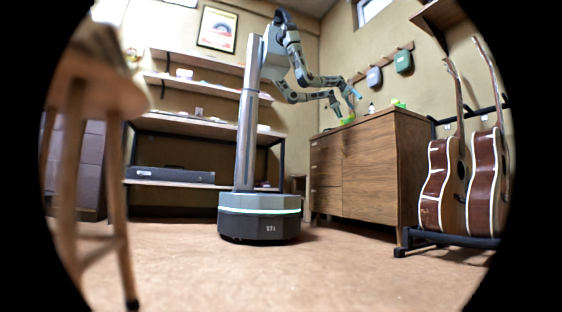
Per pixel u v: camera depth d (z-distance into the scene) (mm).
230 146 2084
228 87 2150
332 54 2424
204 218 1883
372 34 1843
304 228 1622
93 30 221
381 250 1024
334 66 2369
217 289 562
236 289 572
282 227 1082
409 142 1144
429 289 556
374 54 1811
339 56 2295
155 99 1852
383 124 1183
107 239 391
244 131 1267
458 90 984
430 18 1138
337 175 1517
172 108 1905
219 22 2178
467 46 1068
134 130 1655
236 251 944
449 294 502
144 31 1866
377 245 1129
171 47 1814
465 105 894
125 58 316
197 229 1377
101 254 295
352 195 1358
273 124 2307
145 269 641
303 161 2404
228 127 1627
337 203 1486
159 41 1917
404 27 1517
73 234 219
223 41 2171
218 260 807
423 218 848
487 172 692
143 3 1881
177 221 1624
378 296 540
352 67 2080
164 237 1090
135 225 1315
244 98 1302
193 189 1897
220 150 2039
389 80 1644
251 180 1243
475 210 656
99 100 342
